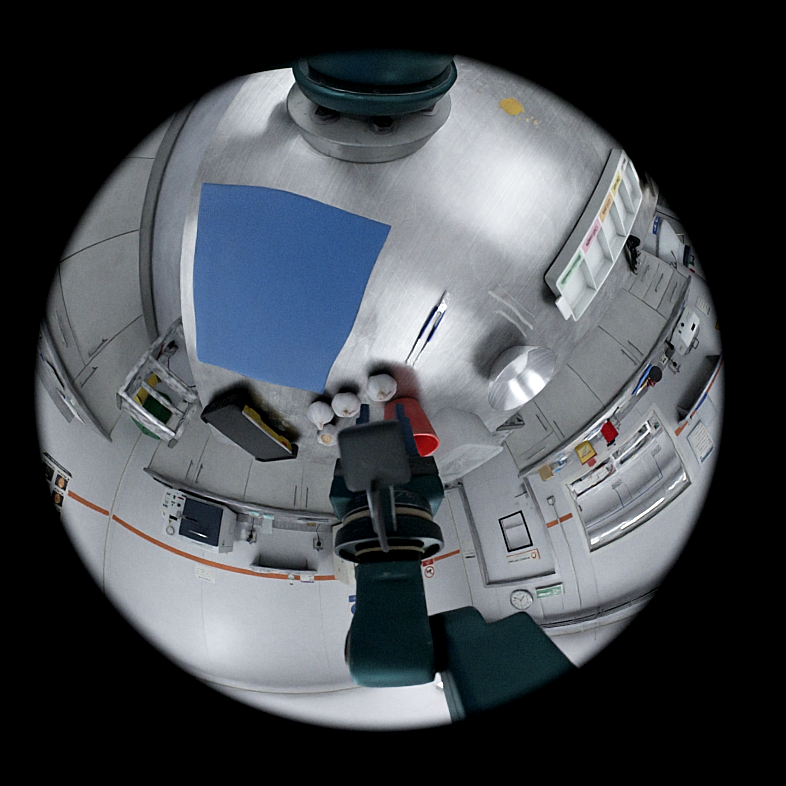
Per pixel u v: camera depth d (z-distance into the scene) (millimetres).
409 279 213
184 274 145
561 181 83
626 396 646
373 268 199
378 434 63
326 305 222
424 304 239
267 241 152
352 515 98
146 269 488
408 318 252
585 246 132
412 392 360
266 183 105
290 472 1376
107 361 359
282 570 1037
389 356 295
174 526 612
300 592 1039
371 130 61
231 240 138
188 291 163
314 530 1539
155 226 351
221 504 981
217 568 824
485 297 234
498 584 1254
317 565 1320
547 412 1192
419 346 287
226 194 95
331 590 1168
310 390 319
